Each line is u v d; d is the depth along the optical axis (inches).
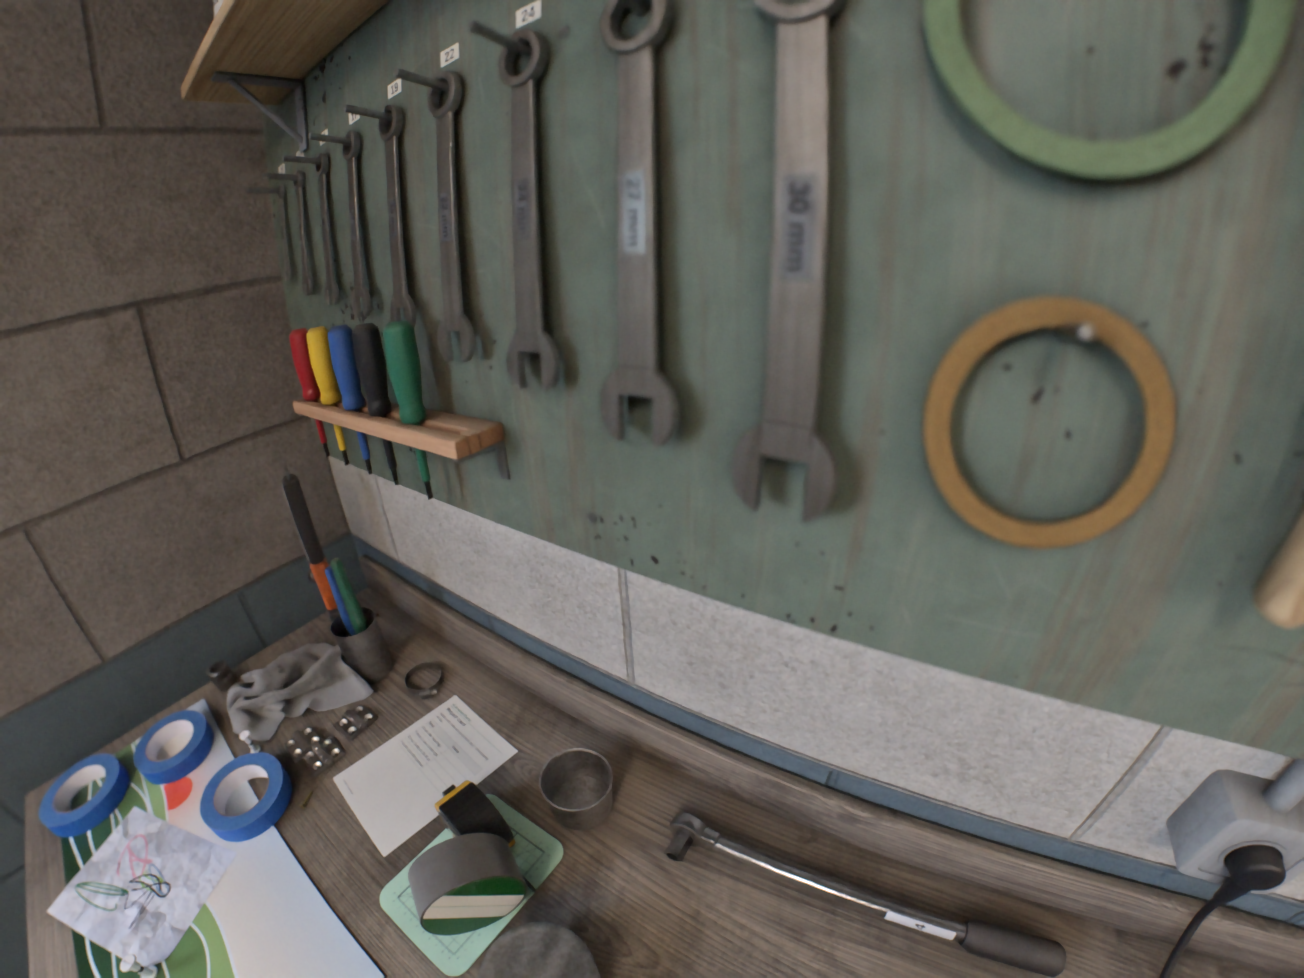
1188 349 6.44
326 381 21.39
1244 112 4.51
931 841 15.03
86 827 14.12
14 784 15.19
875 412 10.53
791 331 10.10
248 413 26.64
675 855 16.80
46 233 14.44
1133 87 5.35
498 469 18.62
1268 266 5.13
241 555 27.63
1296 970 7.87
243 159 21.91
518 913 15.25
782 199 9.17
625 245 11.47
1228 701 7.54
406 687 26.18
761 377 11.72
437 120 13.29
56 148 13.66
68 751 17.86
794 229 9.28
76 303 16.49
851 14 7.31
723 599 15.02
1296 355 5.26
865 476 11.22
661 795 20.46
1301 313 5.02
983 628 10.79
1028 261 7.64
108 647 20.15
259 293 25.44
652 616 19.31
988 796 13.89
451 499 21.43
